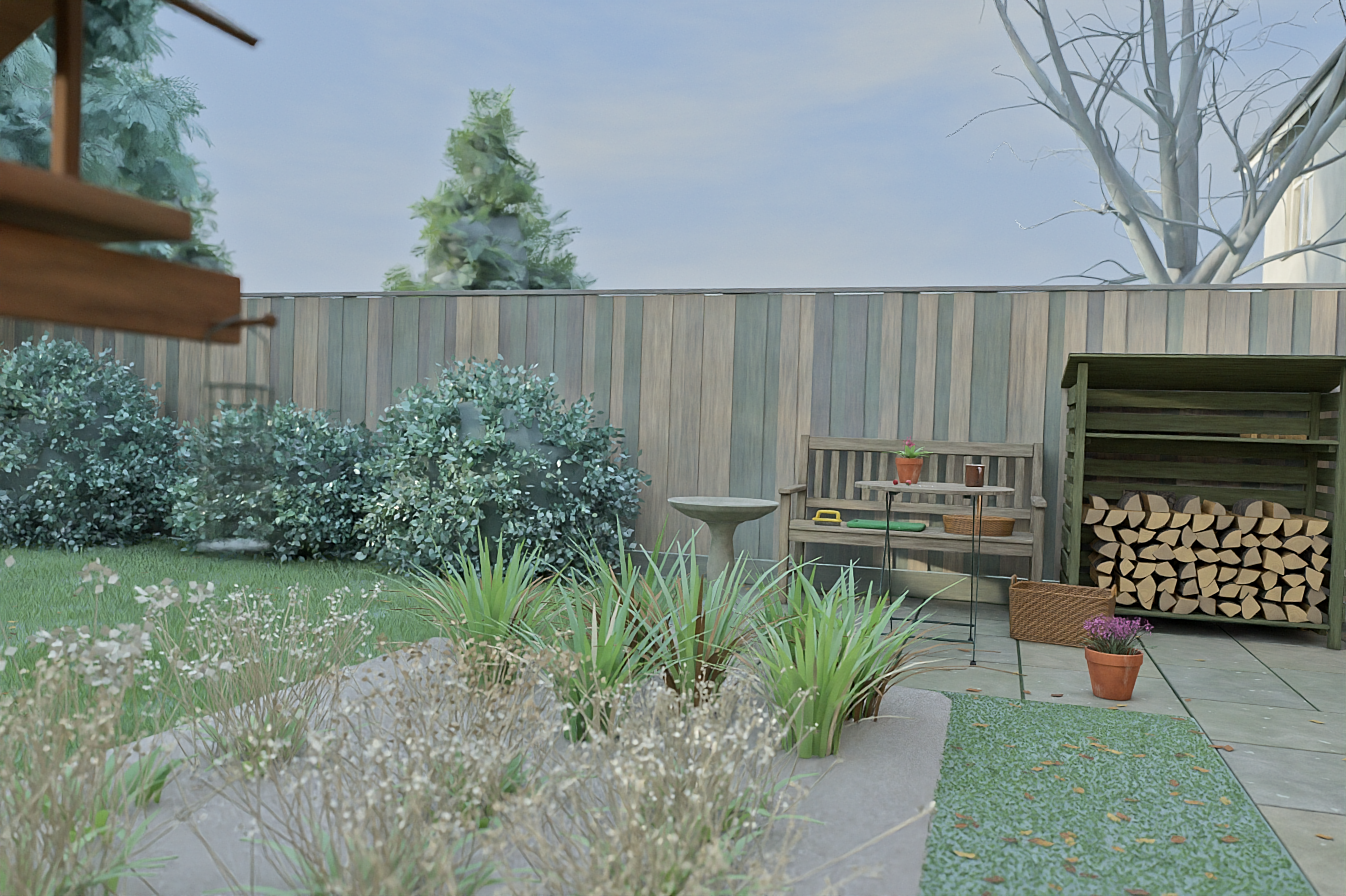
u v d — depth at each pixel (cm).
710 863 141.7
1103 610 459.0
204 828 216.8
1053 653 449.2
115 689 208.3
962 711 347.4
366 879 187.1
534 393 589.8
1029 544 516.3
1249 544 492.5
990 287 577.1
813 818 234.3
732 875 187.1
